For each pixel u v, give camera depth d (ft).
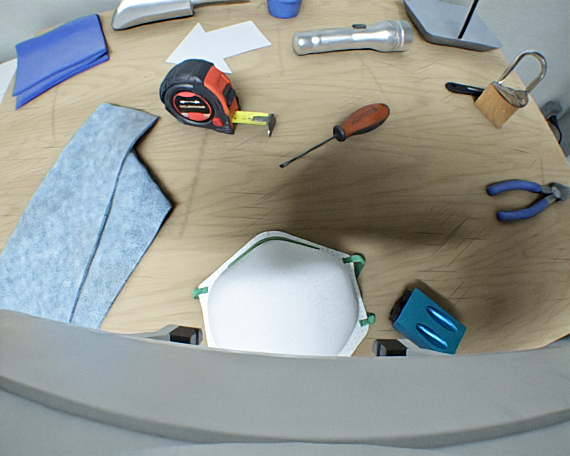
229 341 0.658
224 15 1.199
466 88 1.138
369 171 0.956
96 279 0.755
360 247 0.867
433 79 1.160
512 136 1.103
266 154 0.944
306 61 1.114
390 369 0.200
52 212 0.781
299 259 0.702
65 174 0.820
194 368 0.181
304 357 0.223
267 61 1.096
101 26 1.136
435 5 1.303
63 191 0.807
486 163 1.027
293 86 1.057
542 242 0.938
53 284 0.723
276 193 0.901
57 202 0.793
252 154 0.940
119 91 1.000
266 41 1.136
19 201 0.820
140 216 0.802
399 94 1.097
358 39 1.078
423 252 0.879
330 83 1.079
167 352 0.202
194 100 0.831
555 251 0.932
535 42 1.751
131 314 0.748
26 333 0.180
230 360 0.203
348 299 0.703
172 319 0.756
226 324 0.657
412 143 1.016
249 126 0.977
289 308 0.632
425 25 1.313
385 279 0.841
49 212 0.778
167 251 0.815
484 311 0.832
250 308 0.639
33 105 0.960
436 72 1.181
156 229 0.803
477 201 0.962
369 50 1.180
